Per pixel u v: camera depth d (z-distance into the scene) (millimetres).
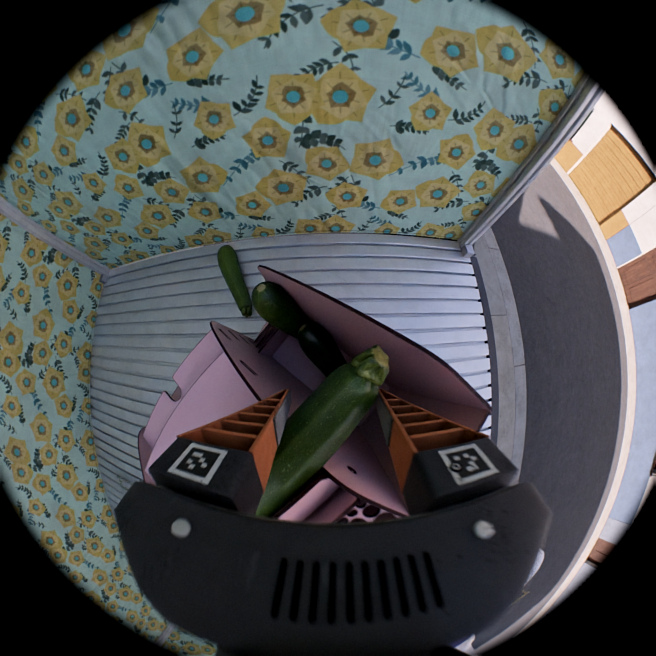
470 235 440
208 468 55
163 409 233
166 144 194
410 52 92
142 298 480
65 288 321
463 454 58
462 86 119
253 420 100
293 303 294
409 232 496
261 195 365
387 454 214
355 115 204
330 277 479
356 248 496
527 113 108
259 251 498
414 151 258
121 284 494
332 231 503
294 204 401
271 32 69
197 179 290
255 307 262
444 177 303
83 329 409
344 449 181
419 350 133
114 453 367
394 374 260
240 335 352
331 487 126
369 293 469
